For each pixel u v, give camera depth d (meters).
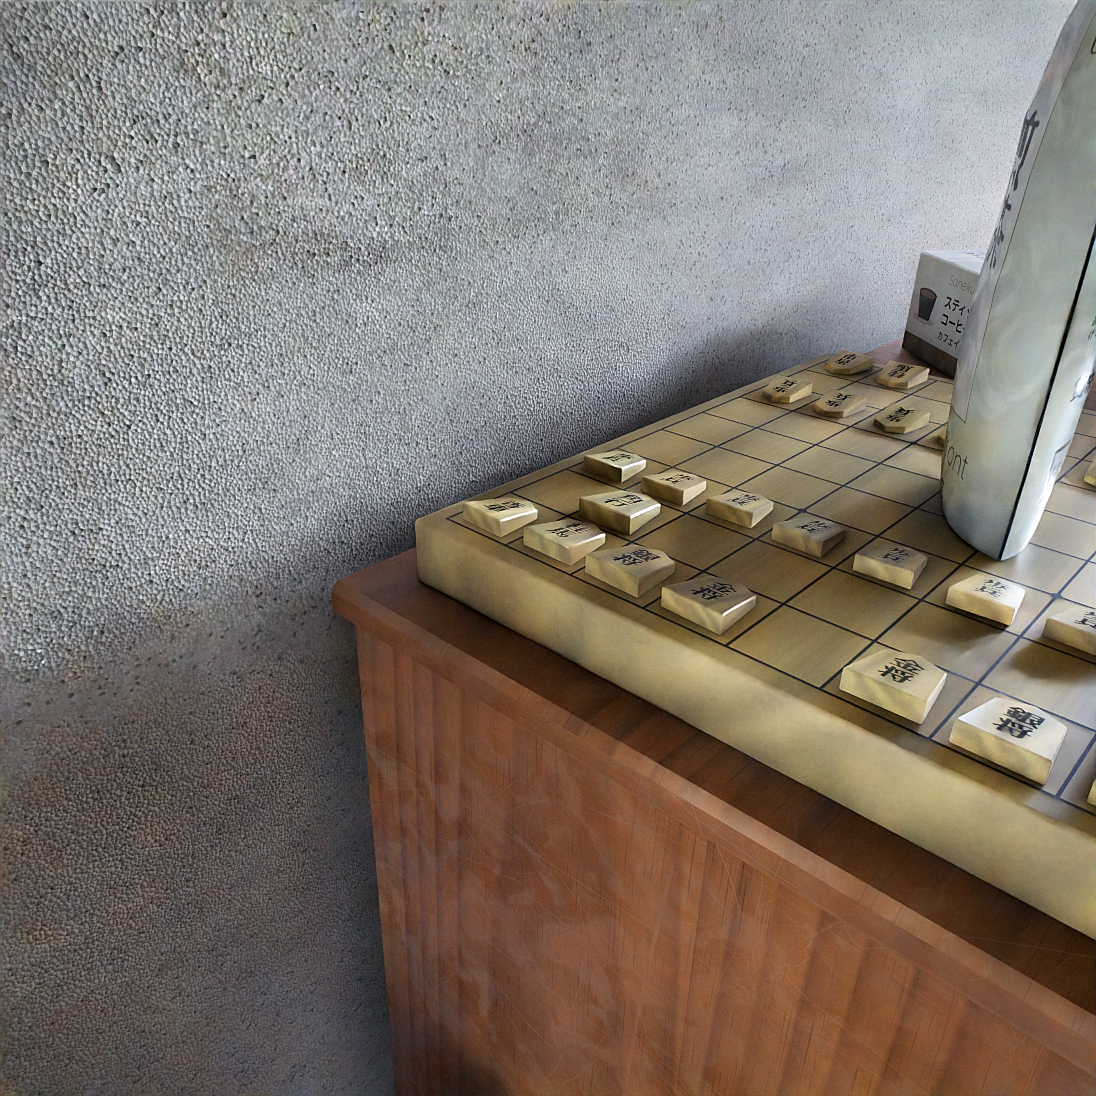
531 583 0.357
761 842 0.282
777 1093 0.334
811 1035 0.312
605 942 0.376
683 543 0.380
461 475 0.494
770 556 0.372
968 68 0.787
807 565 0.366
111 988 0.434
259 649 0.433
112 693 0.384
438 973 0.488
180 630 0.398
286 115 0.359
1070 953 0.246
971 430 0.373
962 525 0.386
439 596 0.398
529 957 0.420
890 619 0.332
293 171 0.368
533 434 0.527
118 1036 0.447
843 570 0.363
